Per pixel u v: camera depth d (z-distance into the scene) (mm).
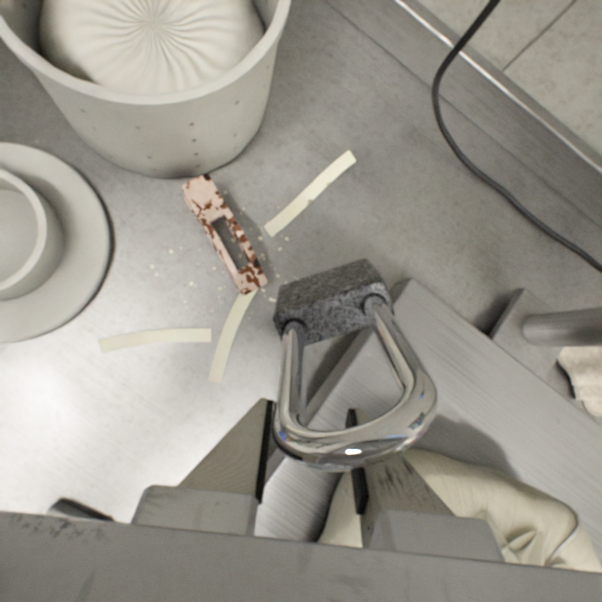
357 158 460
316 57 463
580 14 351
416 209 465
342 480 334
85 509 392
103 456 398
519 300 444
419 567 64
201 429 413
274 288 435
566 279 485
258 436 108
